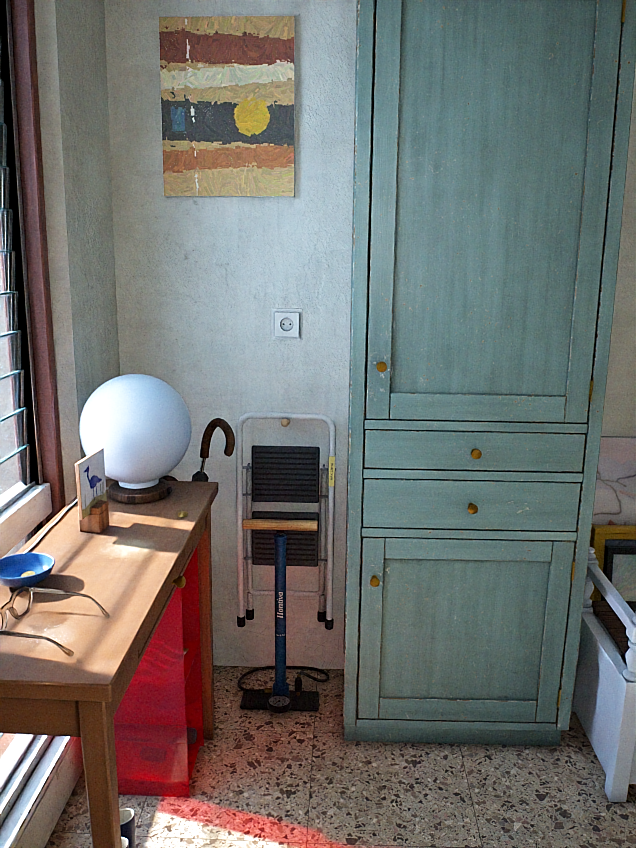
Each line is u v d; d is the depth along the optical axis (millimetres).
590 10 1535
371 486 1786
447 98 1585
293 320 2086
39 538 1490
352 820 1720
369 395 1735
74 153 1742
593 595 2156
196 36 1913
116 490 1722
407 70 1575
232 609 2313
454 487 1780
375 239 1652
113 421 1613
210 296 2090
